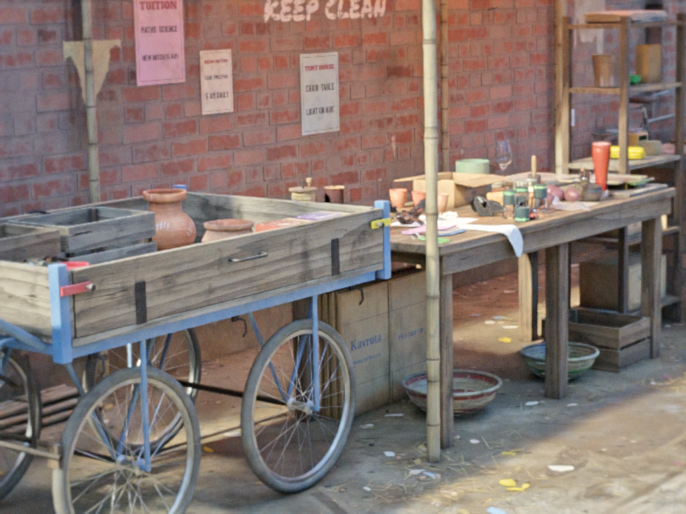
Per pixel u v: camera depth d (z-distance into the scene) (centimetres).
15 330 415.3
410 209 641.1
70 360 414.6
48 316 418.9
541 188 617.8
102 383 441.1
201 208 573.5
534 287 734.1
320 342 605.4
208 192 705.2
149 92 669.3
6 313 430.1
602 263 739.3
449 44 850.1
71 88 633.8
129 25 656.3
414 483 526.1
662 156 750.8
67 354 413.6
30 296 422.4
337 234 503.8
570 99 724.9
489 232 573.6
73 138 636.8
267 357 497.6
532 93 924.7
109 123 651.7
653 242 687.6
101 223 498.5
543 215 614.7
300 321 510.6
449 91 854.4
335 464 549.7
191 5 685.4
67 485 433.9
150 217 516.6
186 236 543.2
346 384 534.9
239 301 468.1
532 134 929.0
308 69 753.8
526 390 646.7
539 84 930.2
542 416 606.2
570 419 599.3
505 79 899.2
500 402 628.6
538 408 618.1
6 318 430.4
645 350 691.3
